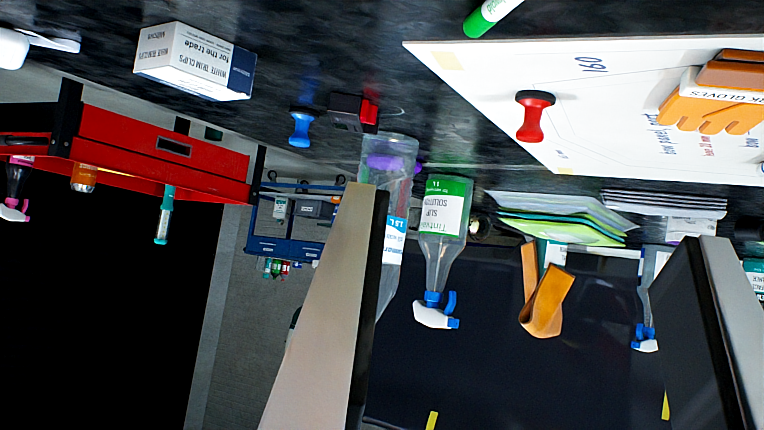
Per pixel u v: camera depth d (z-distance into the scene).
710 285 0.099
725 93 0.664
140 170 2.295
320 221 9.916
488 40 0.683
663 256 2.055
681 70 0.683
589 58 0.685
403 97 0.924
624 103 0.806
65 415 8.768
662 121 0.790
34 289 8.355
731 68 0.616
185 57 0.772
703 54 0.637
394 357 4.252
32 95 5.808
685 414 0.097
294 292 9.962
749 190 1.178
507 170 1.306
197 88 0.826
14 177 2.295
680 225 1.389
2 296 8.081
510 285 3.968
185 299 10.018
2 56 0.898
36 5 0.791
